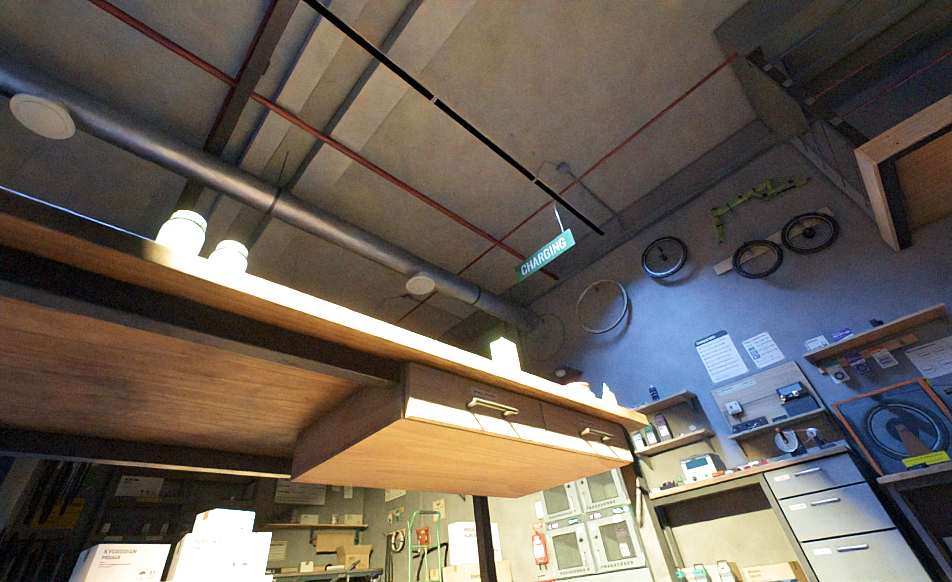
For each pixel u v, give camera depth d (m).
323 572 5.218
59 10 2.889
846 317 3.076
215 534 2.141
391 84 3.213
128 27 3.012
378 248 3.956
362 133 3.515
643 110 3.988
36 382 0.789
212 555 2.088
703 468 3.069
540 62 3.523
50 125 2.573
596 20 3.307
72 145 3.667
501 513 4.705
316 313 0.720
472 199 4.647
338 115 3.533
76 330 0.675
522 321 5.238
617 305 4.592
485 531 1.676
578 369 4.659
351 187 4.343
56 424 0.942
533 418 1.066
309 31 3.155
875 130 3.385
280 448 1.227
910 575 2.078
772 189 3.734
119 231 0.566
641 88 3.807
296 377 0.884
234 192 3.230
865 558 2.209
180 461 1.113
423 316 6.415
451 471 1.163
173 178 4.035
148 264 0.575
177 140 2.989
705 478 3.036
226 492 5.553
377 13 3.108
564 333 4.900
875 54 3.598
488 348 5.928
